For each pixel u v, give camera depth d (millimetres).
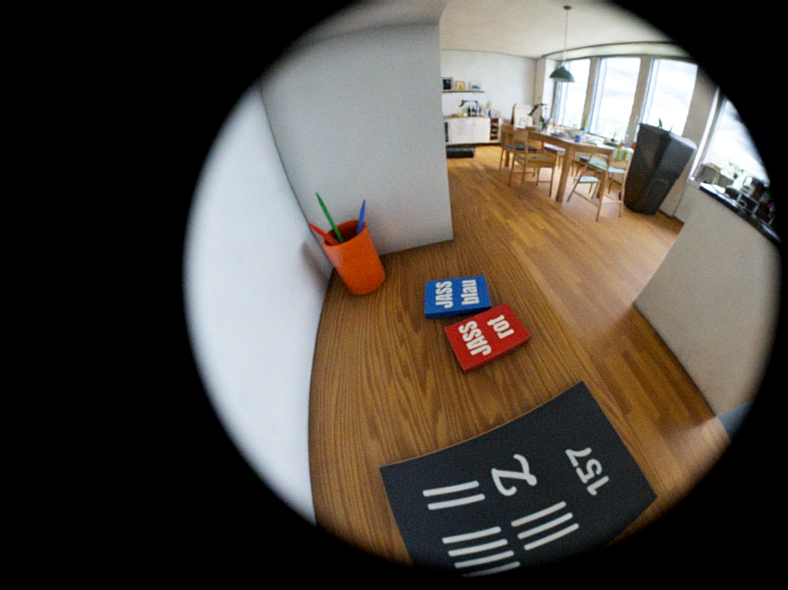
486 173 3120
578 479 129
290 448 114
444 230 390
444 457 150
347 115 200
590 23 1451
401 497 117
